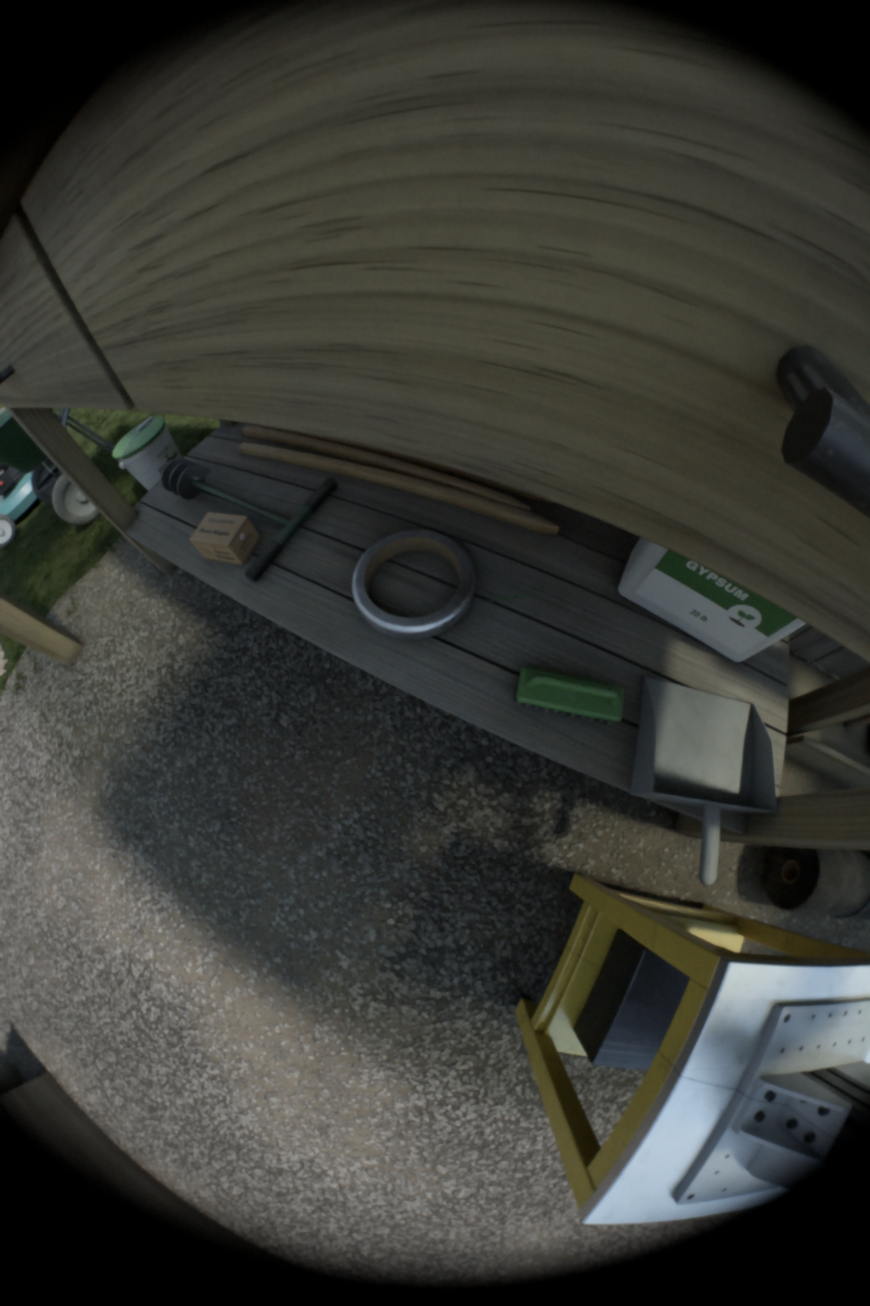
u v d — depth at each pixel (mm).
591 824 639
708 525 84
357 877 605
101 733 726
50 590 972
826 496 56
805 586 77
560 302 56
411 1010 476
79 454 553
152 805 652
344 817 661
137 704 766
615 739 507
